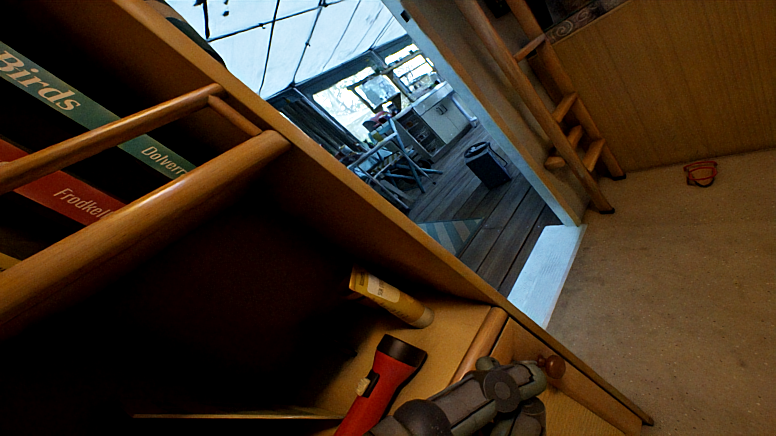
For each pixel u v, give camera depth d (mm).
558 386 352
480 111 809
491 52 718
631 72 849
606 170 1186
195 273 365
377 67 3499
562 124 1069
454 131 3486
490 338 279
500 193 1653
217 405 266
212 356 365
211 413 217
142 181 346
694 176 911
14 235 179
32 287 118
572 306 796
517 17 819
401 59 3761
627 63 835
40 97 160
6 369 214
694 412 495
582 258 915
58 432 187
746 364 507
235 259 393
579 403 383
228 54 1780
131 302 328
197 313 362
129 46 182
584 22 814
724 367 520
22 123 296
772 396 460
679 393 526
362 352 369
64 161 130
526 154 884
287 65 2507
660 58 789
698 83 797
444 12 736
